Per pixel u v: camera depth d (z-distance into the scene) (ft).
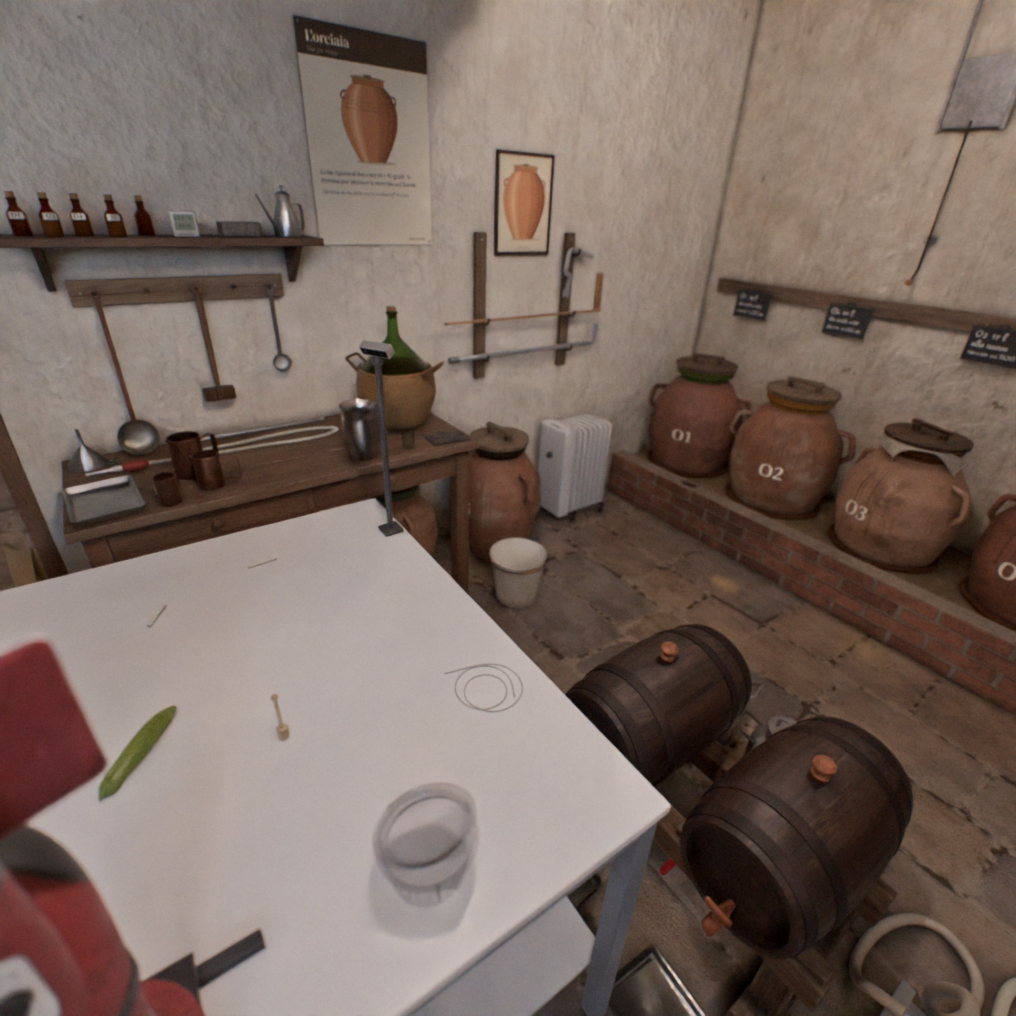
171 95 5.802
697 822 3.976
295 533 5.436
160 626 4.208
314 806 3.006
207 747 3.303
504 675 3.889
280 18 6.054
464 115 7.592
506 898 2.639
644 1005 4.447
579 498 11.156
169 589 4.603
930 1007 4.055
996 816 5.982
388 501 5.353
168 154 5.980
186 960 2.313
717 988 4.572
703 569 9.932
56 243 5.268
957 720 7.116
